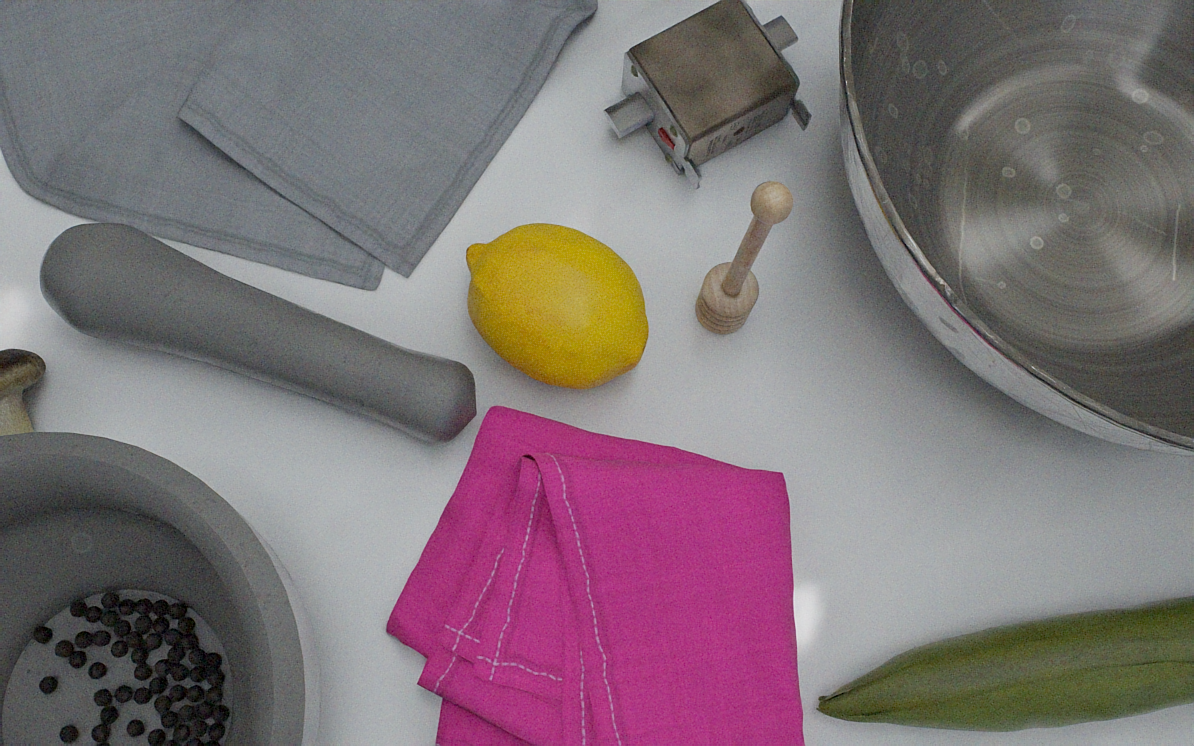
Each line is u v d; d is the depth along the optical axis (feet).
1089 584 1.328
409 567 1.316
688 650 1.239
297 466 1.343
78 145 1.386
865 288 1.414
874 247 1.186
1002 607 1.319
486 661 1.234
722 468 1.286
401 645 1.294
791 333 1.397
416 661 1.290
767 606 1.253
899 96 1.376
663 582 1.258
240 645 1.166
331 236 1.412
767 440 1.363
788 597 1.266
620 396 1.372
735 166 1.451
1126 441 1.105
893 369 1.388
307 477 1.340
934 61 1.408
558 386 1.289
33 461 1.024
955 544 1.336
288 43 1.427
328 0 1.474
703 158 1.429
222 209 1.418
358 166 1.415
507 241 1.259
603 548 1.259
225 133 1.405
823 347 1.393
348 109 1.431
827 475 1.354
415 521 1.329
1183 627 1.201
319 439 1.351
